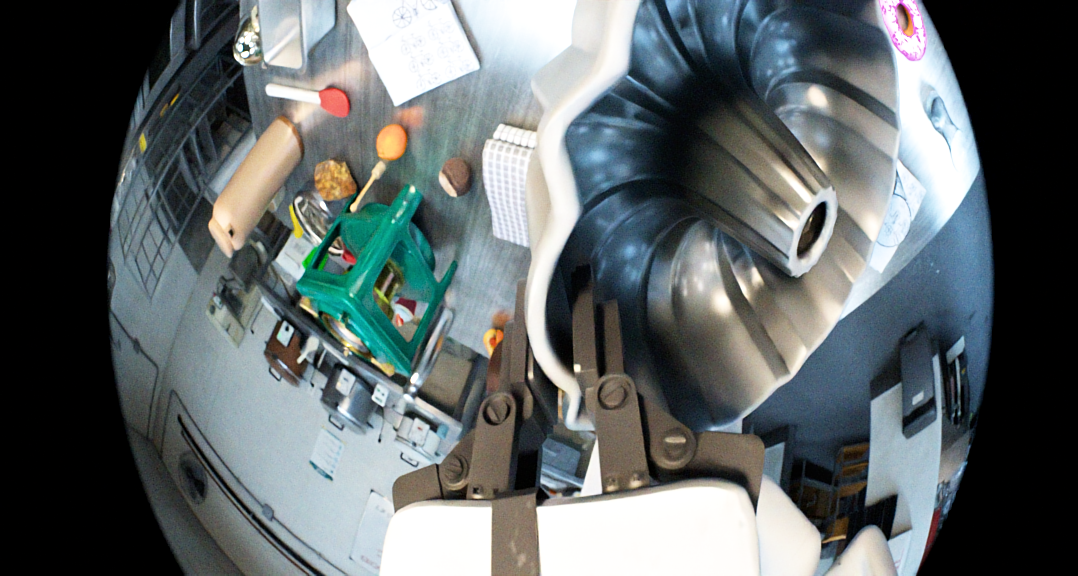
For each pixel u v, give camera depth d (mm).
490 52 439
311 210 837
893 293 1273
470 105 516
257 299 2380
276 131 621
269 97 605
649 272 244
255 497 1788
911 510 815
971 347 861
